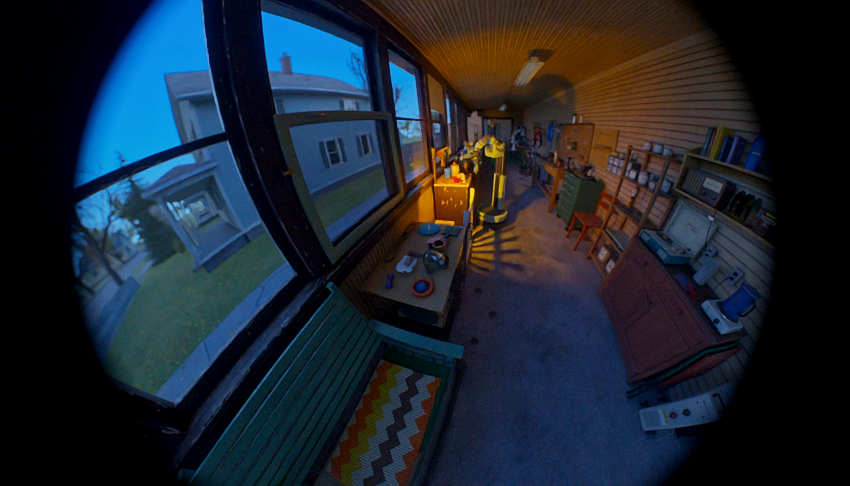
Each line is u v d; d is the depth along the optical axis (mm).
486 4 609
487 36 1069
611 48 611
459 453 490
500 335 1182
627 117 982
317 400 411
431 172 2349
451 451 506
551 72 1680
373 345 774
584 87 1659
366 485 204
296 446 239
